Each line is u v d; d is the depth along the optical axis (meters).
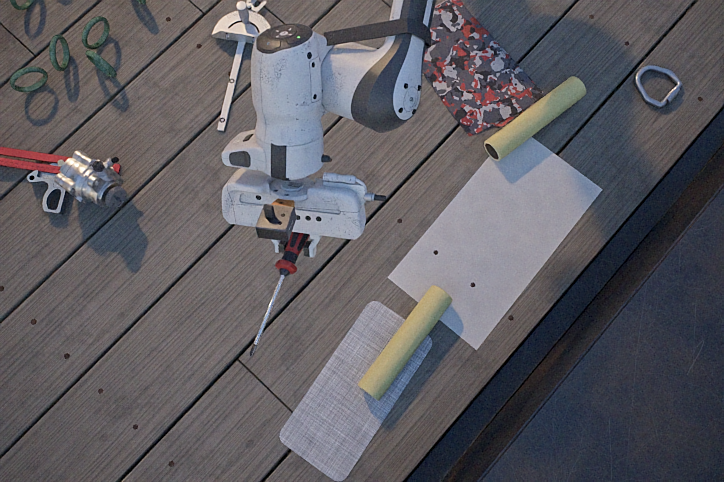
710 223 1.097
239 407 1.236
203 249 1.311
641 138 1.371
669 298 1.066
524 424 1.021
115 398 1.239
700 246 1.087
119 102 1.388
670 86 1.400
